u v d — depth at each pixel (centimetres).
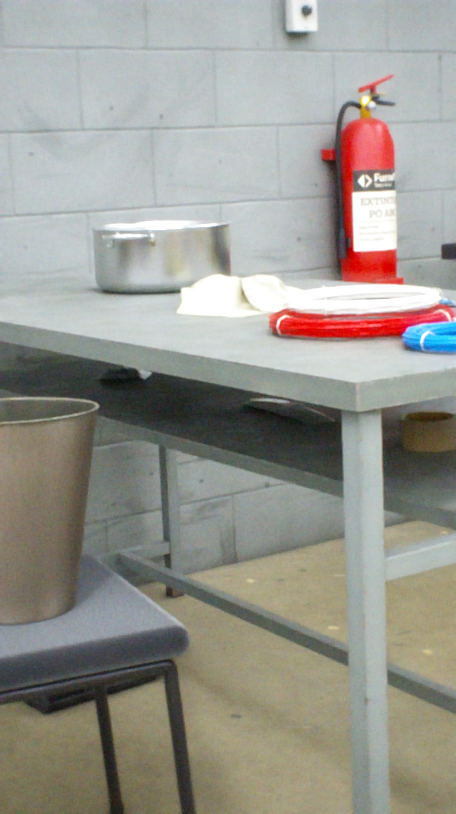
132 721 274.4
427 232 404.8
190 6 350.2
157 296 268.5
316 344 189.5
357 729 167.4
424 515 180.0
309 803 236.2
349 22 379.2
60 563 194.2
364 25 382.3
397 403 160.1
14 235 330.5
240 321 220.6
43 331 222.7
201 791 242.5
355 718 167.5
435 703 245.5
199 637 321.5
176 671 192.2
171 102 350.5
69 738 267.5
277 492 385.1
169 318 229.2
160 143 350.1
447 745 256.9
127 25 340.7
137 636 187.7
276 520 386.1
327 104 378.4
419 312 211.2
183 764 194.6
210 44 354.9
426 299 197.8
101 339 206.3
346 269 377.9
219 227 276.6
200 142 356.8
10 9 322.8
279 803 236.7
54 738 267.8
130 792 243.3
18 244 331.4
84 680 186.5
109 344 204.4
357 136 369.2
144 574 330.9
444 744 257.4
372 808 167.9
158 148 350.0
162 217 353.2
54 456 189.6
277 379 169.2
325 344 189.1
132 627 190.4
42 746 264.3
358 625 164.5
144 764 254.5
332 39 376.7
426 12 394.3
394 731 264.3
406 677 251.8
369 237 372.5
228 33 357.6
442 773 245.4
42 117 330.8
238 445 221.5
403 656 303.6
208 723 271.9
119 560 340.9
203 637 321.4
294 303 200.3
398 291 212.6
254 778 246.7
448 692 243.9
